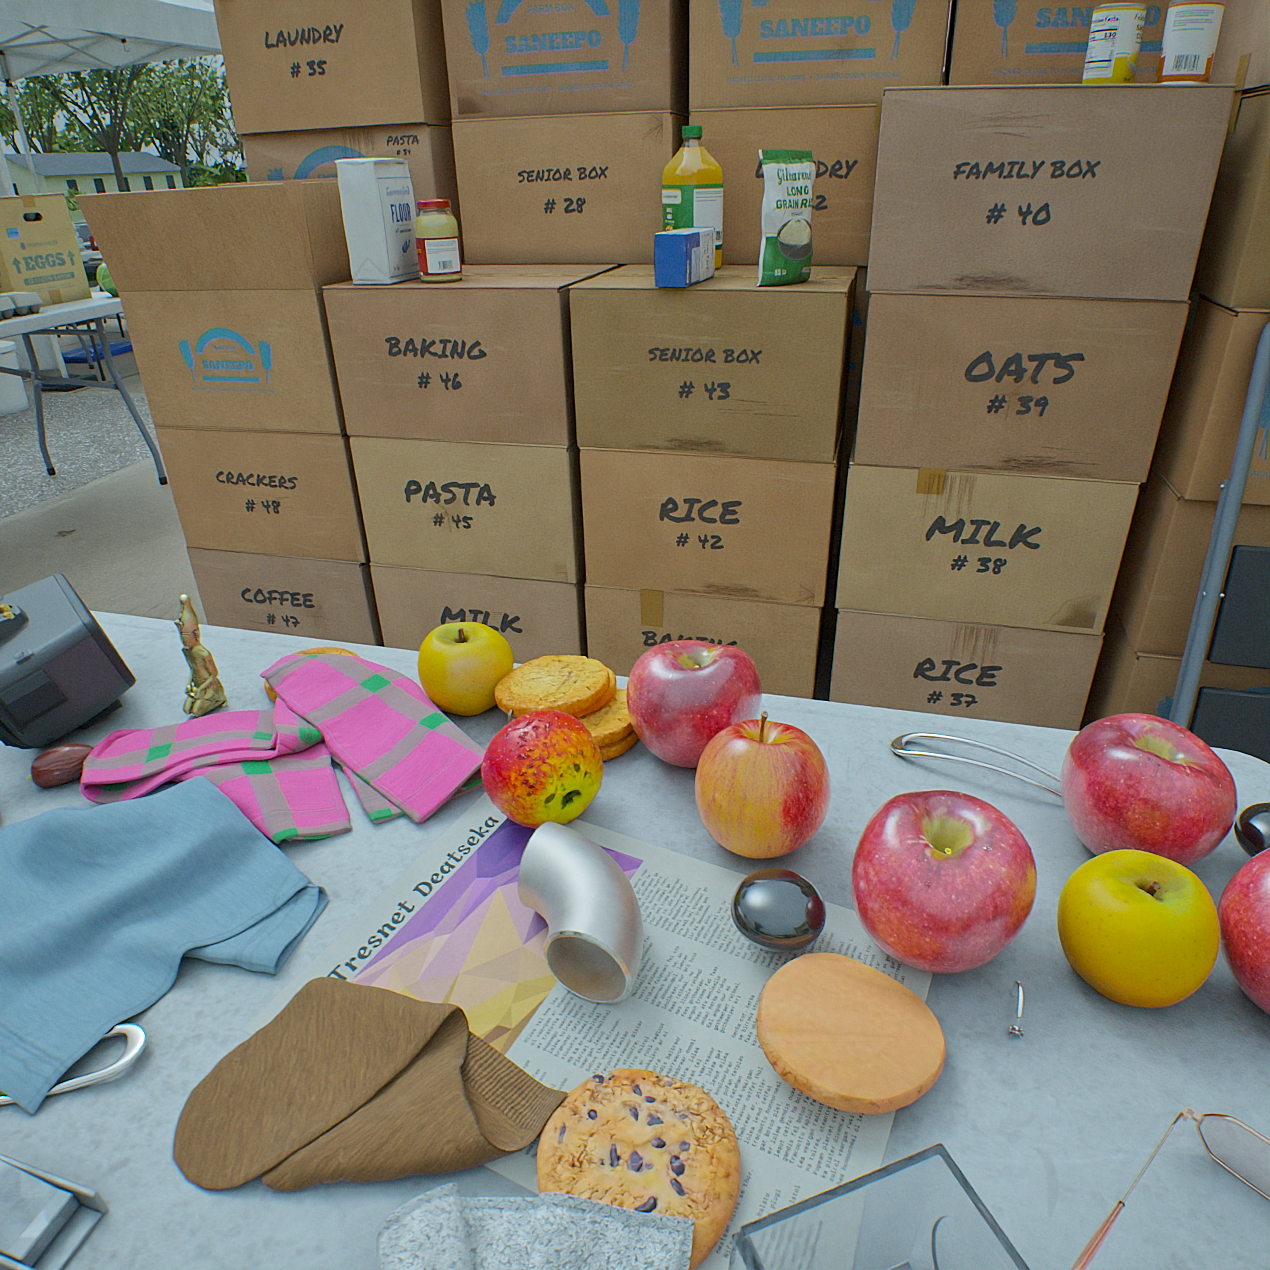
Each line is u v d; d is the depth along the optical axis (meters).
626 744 0.611
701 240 1.566
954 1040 0.407
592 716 0.624
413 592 2.016
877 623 1.748
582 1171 0.342
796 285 1.544
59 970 0.448
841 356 1.526
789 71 1.709
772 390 1.586
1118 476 1.499
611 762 0.606
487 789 0.530
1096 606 1.613
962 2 1.569
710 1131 0.357
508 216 1.969
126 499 3.405
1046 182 1.320
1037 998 0.426
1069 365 1.433
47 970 0.446
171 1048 0.410
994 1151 0.359
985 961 0.411
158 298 1.828
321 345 1.781
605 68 1.786
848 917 0.476
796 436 1.614
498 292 1.635
